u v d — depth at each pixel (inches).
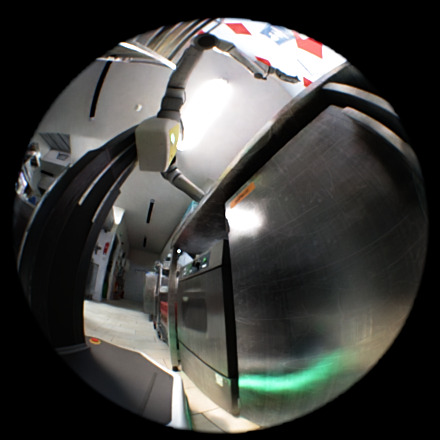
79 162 7.22
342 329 2.36
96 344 4.91
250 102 41.87
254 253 9.28
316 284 4.72
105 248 93.35
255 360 5.09
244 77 29.13
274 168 9.66
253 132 57.56
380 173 2.16
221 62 21.42
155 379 4.03
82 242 8.45
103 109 26.30
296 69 11.33
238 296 9.16
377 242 2.40
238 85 33.60
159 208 134.35
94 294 64.81
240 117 49.96
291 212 7.41
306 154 6.90
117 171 14.62
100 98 18.57
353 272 3.21
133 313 68.83
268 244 8.40
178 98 14.18
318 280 4.71
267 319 6.25
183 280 23.68
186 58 5.72
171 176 28.18
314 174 6.25
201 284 15.97
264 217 9.43
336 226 4.62
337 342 2.12
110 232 105.31
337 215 4.66
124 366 4.04
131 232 175.76
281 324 5.32
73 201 6.51
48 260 2.81
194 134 57.67
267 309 6.59
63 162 47.20
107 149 10.00
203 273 17.34
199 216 20.44
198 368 9.88
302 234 6.36
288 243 7.05
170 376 5.27
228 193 16.50
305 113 6.81
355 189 3.75
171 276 26.36
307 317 4.30
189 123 50.70
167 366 14.35
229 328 9.74
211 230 24.42
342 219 4.37
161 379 4.33
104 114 29.54
